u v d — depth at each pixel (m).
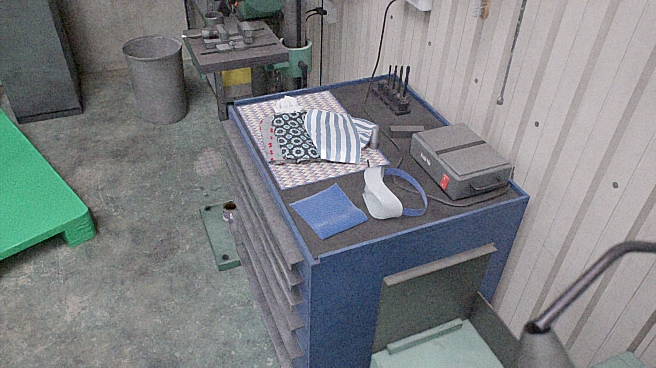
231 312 2.067
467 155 1.313
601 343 1.234
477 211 1.250
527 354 0.463
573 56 1.122
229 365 1.885
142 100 3.015
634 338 1.140
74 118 3.134
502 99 1.316
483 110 1.450
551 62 1.183
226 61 1.706
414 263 1.274
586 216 1.213
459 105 1.556
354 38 2.143
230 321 2.034
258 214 1.384
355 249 1.145
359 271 1.202
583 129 1.142
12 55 2.810
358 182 1.341
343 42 2.230
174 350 1.925
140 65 2.838
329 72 2.458
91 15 3.378
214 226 2.376
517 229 1.373
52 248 2.302
